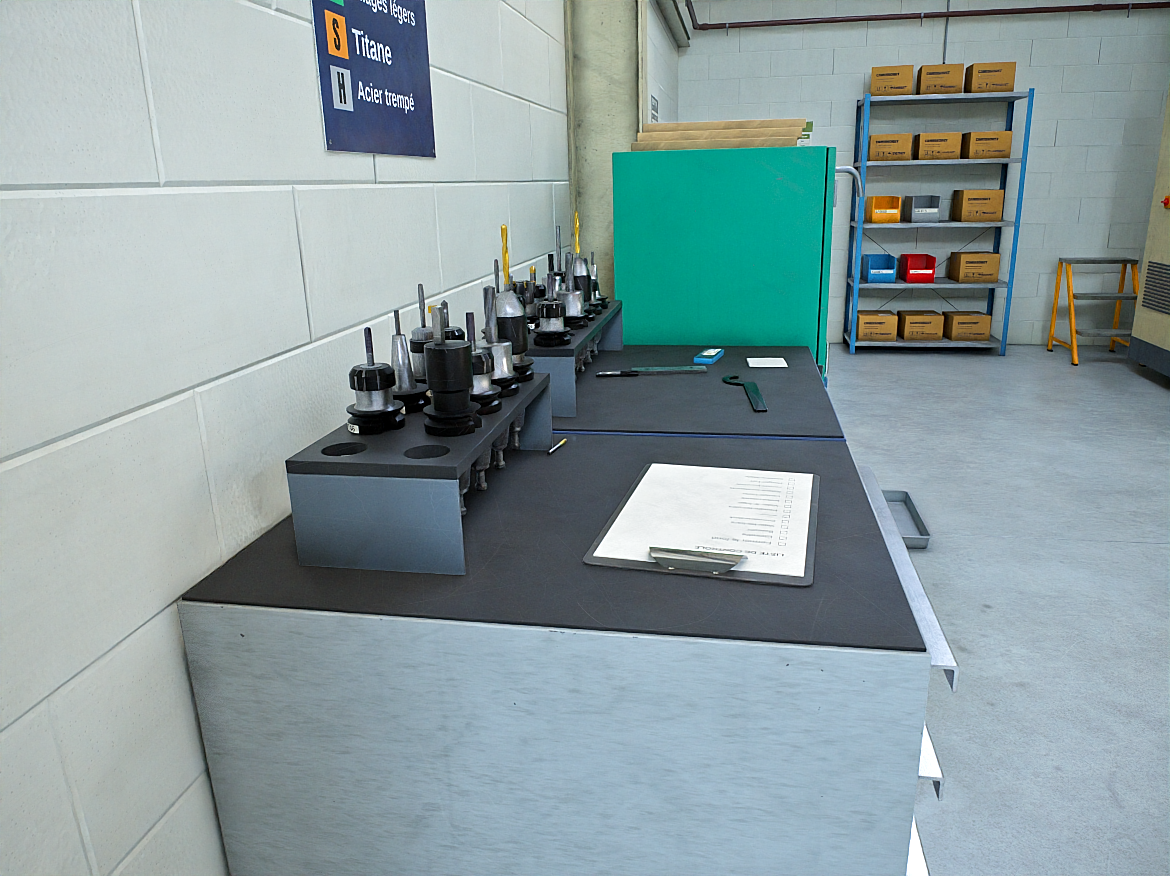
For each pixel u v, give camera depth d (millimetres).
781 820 744
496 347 1032
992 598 2826
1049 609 2742
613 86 2611
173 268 812
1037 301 6902
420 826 822
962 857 1750
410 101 1372
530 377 1133
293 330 1037
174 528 824
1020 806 1886
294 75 1021
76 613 700
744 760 733
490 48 1806
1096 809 1867
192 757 860
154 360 789
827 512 958
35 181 647
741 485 1038
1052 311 6663
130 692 768
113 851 748
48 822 675
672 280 1966
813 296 1919
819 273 1902
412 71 1376
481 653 750
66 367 684
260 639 791
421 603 774
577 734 757
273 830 860
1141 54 6258
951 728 2166
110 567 738
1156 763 2005
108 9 715
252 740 829
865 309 7172
